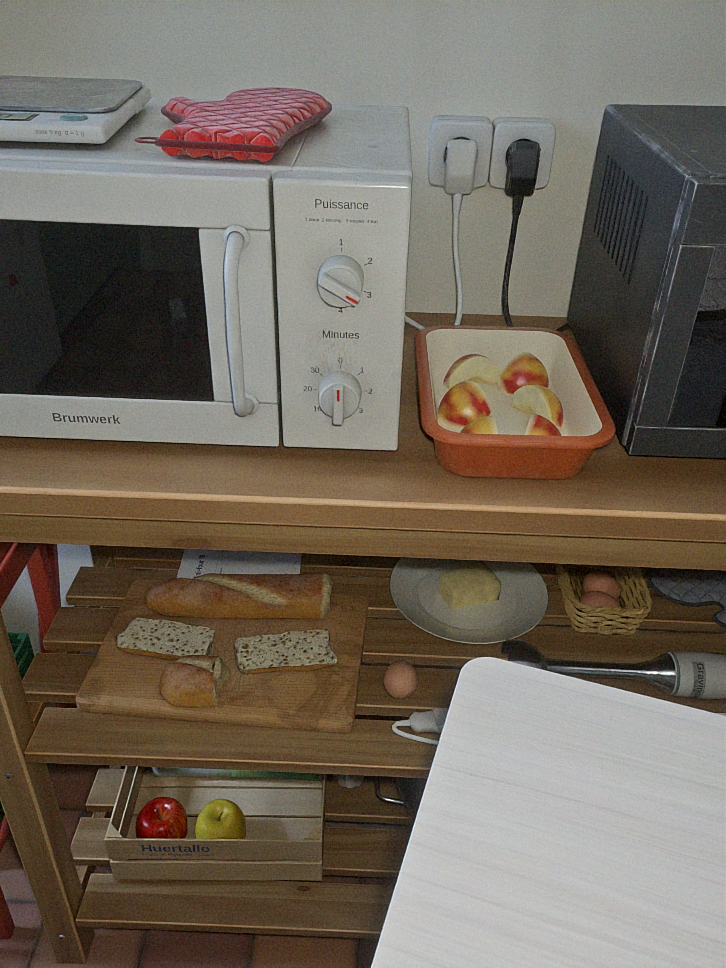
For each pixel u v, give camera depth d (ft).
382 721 3.264
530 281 3.554
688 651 3.629
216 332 2.302
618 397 2.584
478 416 2.654
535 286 3.566
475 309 3.633
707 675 3.300
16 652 4.558
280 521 2.402
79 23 3.074
